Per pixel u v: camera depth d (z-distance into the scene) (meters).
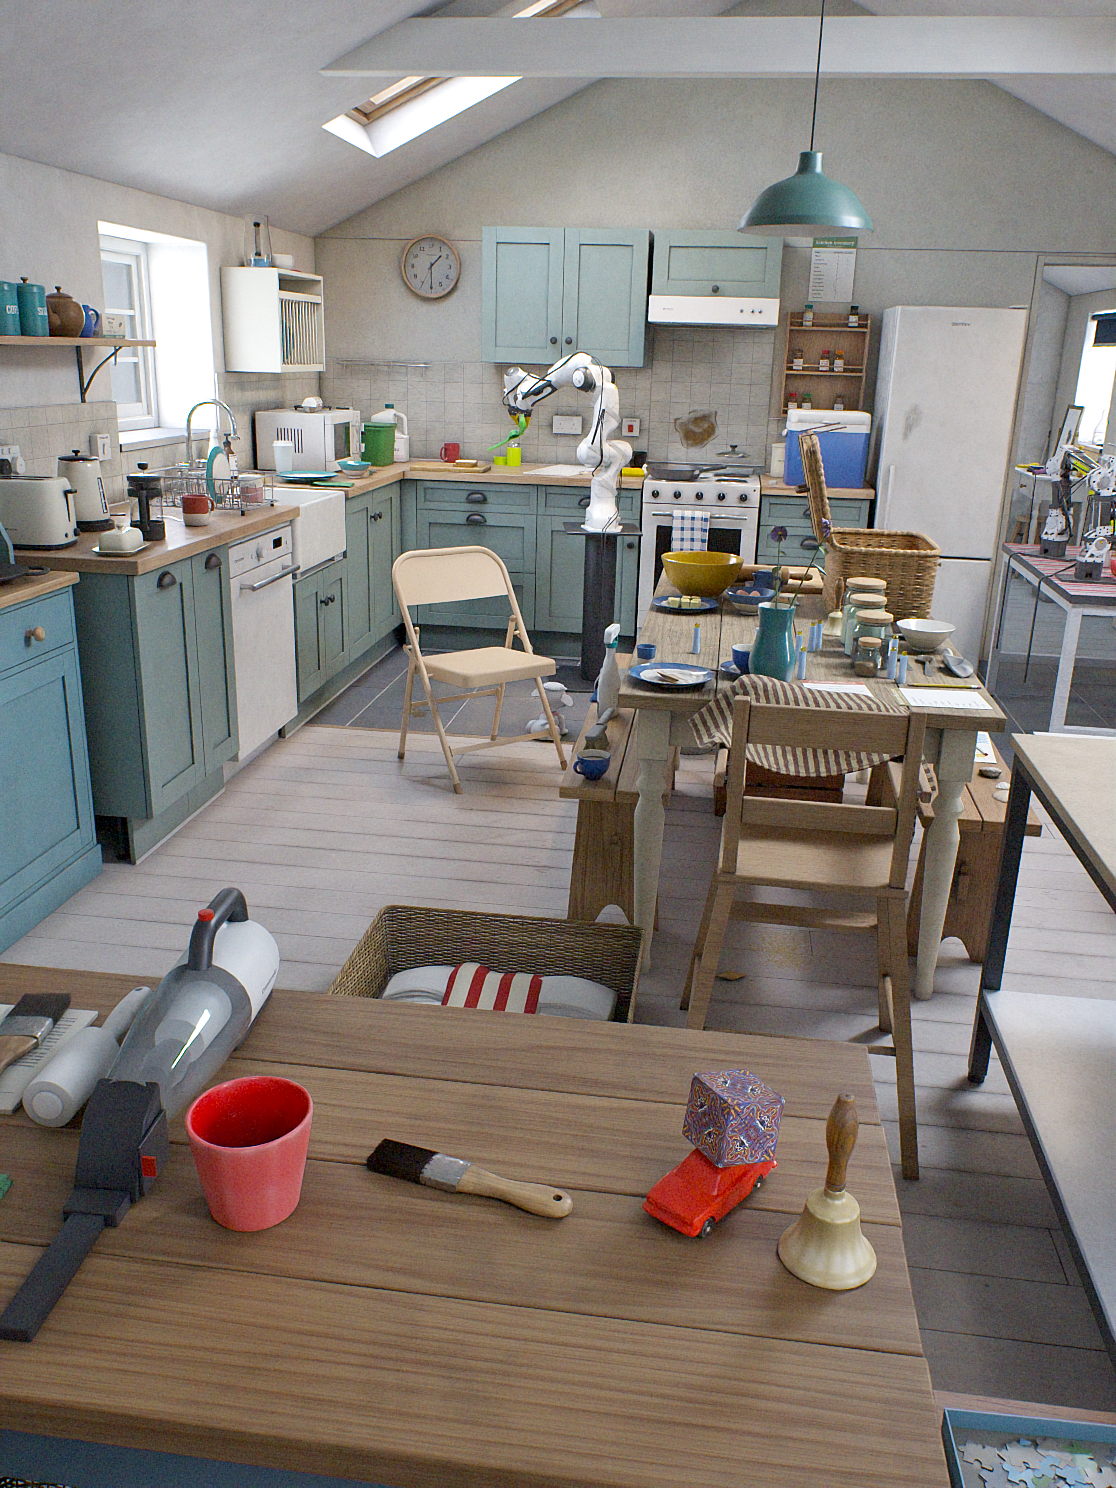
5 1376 0.899
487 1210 1.088
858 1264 1.018
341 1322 0.958
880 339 6.052
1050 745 2.391
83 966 3.040
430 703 4.333
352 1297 0.984
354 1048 1.331
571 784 3.082
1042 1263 2.134
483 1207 1.091
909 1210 2.257
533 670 4.370
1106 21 3.793
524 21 4.012
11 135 3.554
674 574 3.822
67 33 3.135
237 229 5.327
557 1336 0.951
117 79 3.517
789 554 5.840
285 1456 0.864
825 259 5.971
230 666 4.064
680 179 5.955
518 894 3.514
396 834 3.919
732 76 4.035
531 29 4.016
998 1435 1.228
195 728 3.824
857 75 3.967
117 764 3.538
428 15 4.118
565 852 3.818
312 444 5.586
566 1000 2.723
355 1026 1.374
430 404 6.438
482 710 5.286
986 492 5.586
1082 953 3.264
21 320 3.551
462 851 3.802
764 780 4.098
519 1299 0.987
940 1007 2.970
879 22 3.877
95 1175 1.082
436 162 5.961
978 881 3.127
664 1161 1.161
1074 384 9.187
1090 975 3.148
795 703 2.547
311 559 4.749
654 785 2.915
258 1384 0.899
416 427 6.484
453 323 6.305
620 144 5.944
